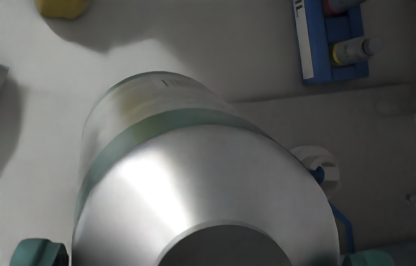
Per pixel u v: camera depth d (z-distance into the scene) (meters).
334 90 0.702
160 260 0.171
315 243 0.188
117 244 0.182
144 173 0.185
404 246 0.676
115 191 0.186
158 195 0.181
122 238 0.181
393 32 0.725
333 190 0.639
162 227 0.177
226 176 0.183
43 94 0.617
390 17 0.725
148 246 0.177
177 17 0.657
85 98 0.628
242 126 0.203
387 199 0.702
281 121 0.671
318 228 0.190
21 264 0.179
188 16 0.660
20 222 0.608
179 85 0.287
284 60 0.687
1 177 0.604
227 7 0.672
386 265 0.185
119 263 0.181
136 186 0.184
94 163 0.220
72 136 0.624
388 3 0.725
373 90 0.702
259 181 0.184
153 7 0.650
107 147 0.221
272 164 0.189
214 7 0.668
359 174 0.694
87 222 0.188
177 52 0.655
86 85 0.629
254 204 0.180
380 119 0.703
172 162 0.185
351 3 0.639
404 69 0.728
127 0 0.643
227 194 0.180
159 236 0.176
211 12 0.667
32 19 0.617
